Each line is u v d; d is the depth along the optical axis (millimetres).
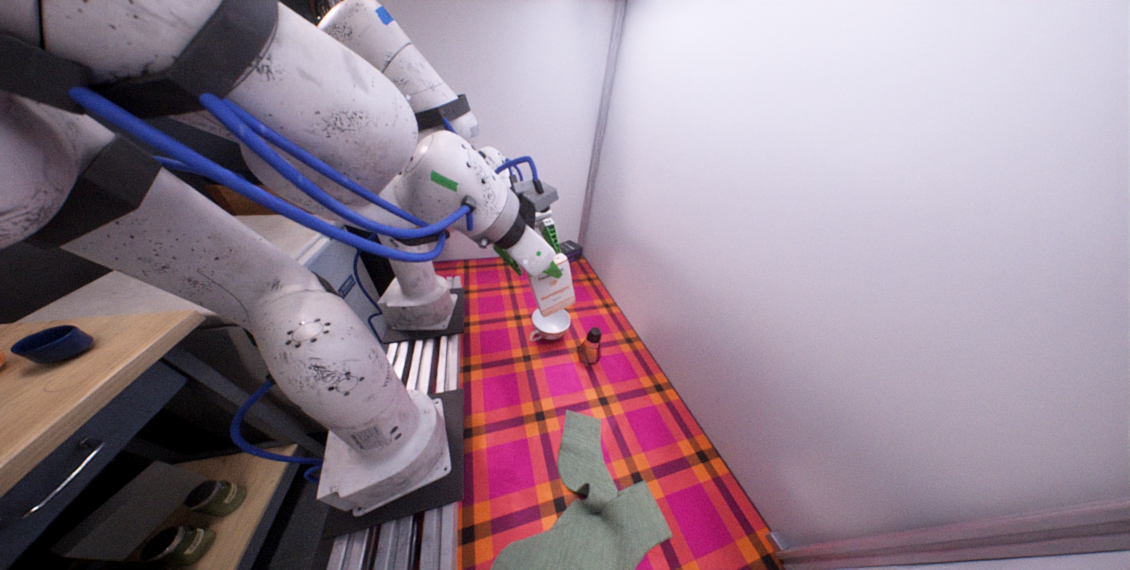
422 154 214
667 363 578
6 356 495
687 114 448
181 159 98
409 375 498
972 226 196
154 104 103
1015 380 186
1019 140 174
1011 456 190
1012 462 190
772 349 354
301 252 963
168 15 91
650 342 633
